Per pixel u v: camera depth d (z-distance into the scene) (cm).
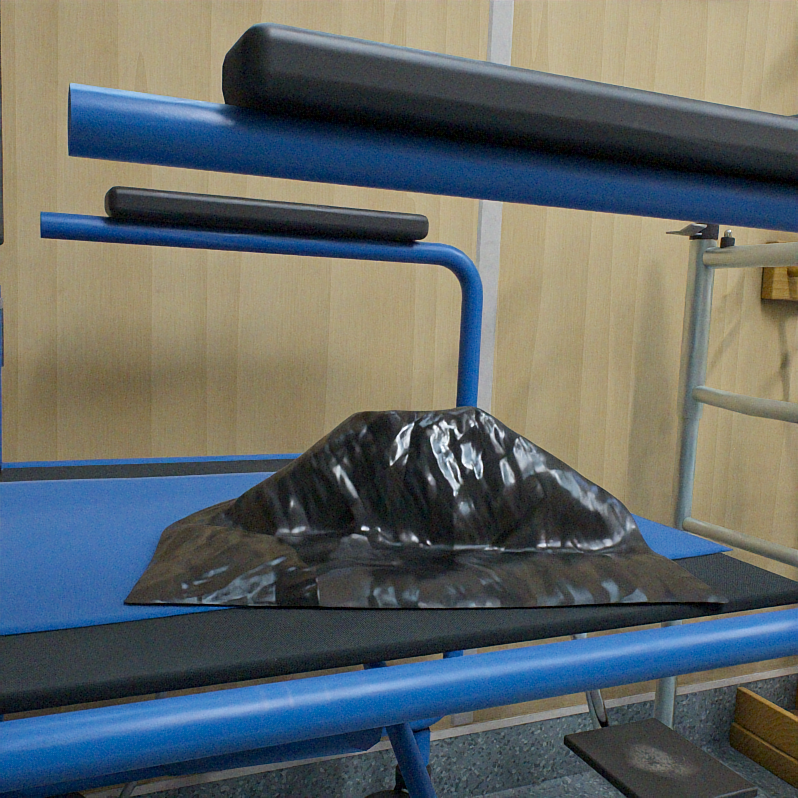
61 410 83.0
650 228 109.0
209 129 26.9
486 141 31.6
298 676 96.6
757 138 34.5
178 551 44.7
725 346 116.5
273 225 74.1
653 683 118.6
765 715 120.3
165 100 26.7
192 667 32.5
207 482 64.8
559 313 104.9
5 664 32.0
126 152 26.4
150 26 82.1
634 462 112.5
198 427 88.6
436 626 37.8
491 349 101.4
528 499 50.1
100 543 47.8
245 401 90.3
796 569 127.4
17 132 78.6
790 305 120.5
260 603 38.9
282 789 97.3
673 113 32.7
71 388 83.1
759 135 34.5
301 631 36.5
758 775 117.8
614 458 111.1
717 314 115.2
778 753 117.5
